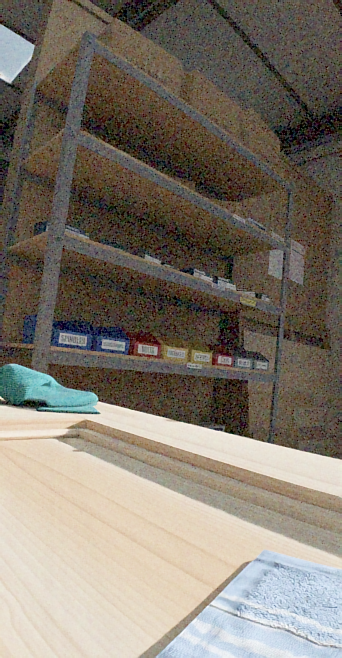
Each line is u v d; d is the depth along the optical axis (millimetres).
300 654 95
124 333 1365
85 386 1648
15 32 2962
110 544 161
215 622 107
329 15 2438
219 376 1645
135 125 1650
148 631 106
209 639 98
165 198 1585
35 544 152
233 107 1764
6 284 1406
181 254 2034
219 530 188
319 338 3082
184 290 1768
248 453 304
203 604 123
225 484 248
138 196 1591
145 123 1629
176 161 1925
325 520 199
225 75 3200
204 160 1888
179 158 1893
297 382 2611
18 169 1401
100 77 1359
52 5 1477
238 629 105
